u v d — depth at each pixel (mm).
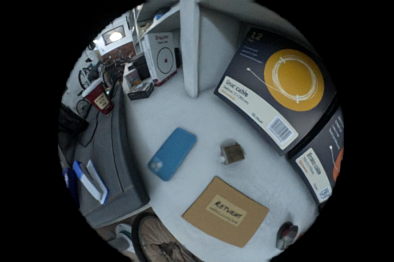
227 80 275
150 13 230
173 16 134
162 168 207
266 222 126
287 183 179
